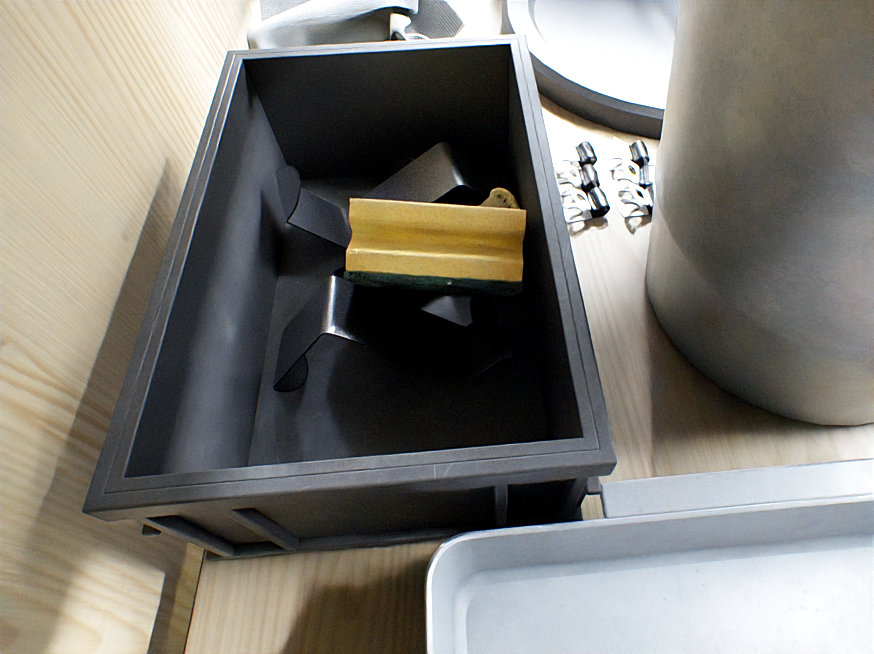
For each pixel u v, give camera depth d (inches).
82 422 10.79
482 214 11.66
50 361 10.11
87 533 10.72
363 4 20.94
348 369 14.01
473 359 13.66
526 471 8.30
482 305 13.07
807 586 11.49
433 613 8.97
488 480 8.46
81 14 11.77
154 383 9.26
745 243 9.78
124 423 8.76
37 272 9.97
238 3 20.48
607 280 16.08
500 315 14.87
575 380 9.11
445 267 11.62
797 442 13.35
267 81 14.84
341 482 8.21
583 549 10.85
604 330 15.14
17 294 9.51
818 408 12.56
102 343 11.53
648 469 13.02
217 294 11.82
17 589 9.14
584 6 22.95
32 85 10.25
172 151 14.92
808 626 11.09
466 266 11.64
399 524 11.32
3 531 8.94
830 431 13.49
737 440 13.39
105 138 12.16
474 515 11.23
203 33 17.37
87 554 10.69
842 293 8.95
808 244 8.66
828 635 11.01
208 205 11.72
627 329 15.15
